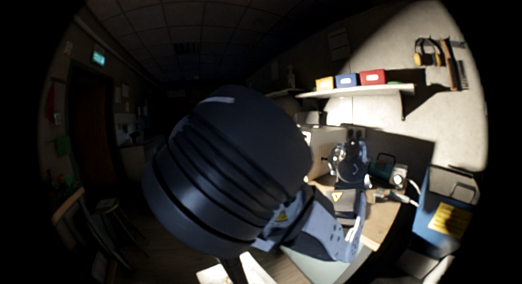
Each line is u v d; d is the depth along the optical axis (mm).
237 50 2728
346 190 196
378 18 407
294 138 67
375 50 537
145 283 346
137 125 2297
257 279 400
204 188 52
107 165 1260
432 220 119
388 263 240
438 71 196
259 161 58
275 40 2330
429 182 200
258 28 1874
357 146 253
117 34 821
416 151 417
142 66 2294
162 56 2213
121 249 536
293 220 88
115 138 1388
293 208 97
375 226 282
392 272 179
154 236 923
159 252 746
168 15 1062
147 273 457
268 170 59
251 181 61
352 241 124
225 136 59
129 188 1596
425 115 346
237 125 60
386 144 606
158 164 57
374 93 577
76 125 766
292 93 1230
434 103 277
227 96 69
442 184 191
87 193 995
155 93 3593
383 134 621
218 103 67
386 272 201
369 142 721
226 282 300
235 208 55
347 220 166
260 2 1199
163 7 861
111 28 613
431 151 321
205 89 5338
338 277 343
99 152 1154
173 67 3020
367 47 580
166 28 1336
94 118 1039
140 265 498
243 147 57
